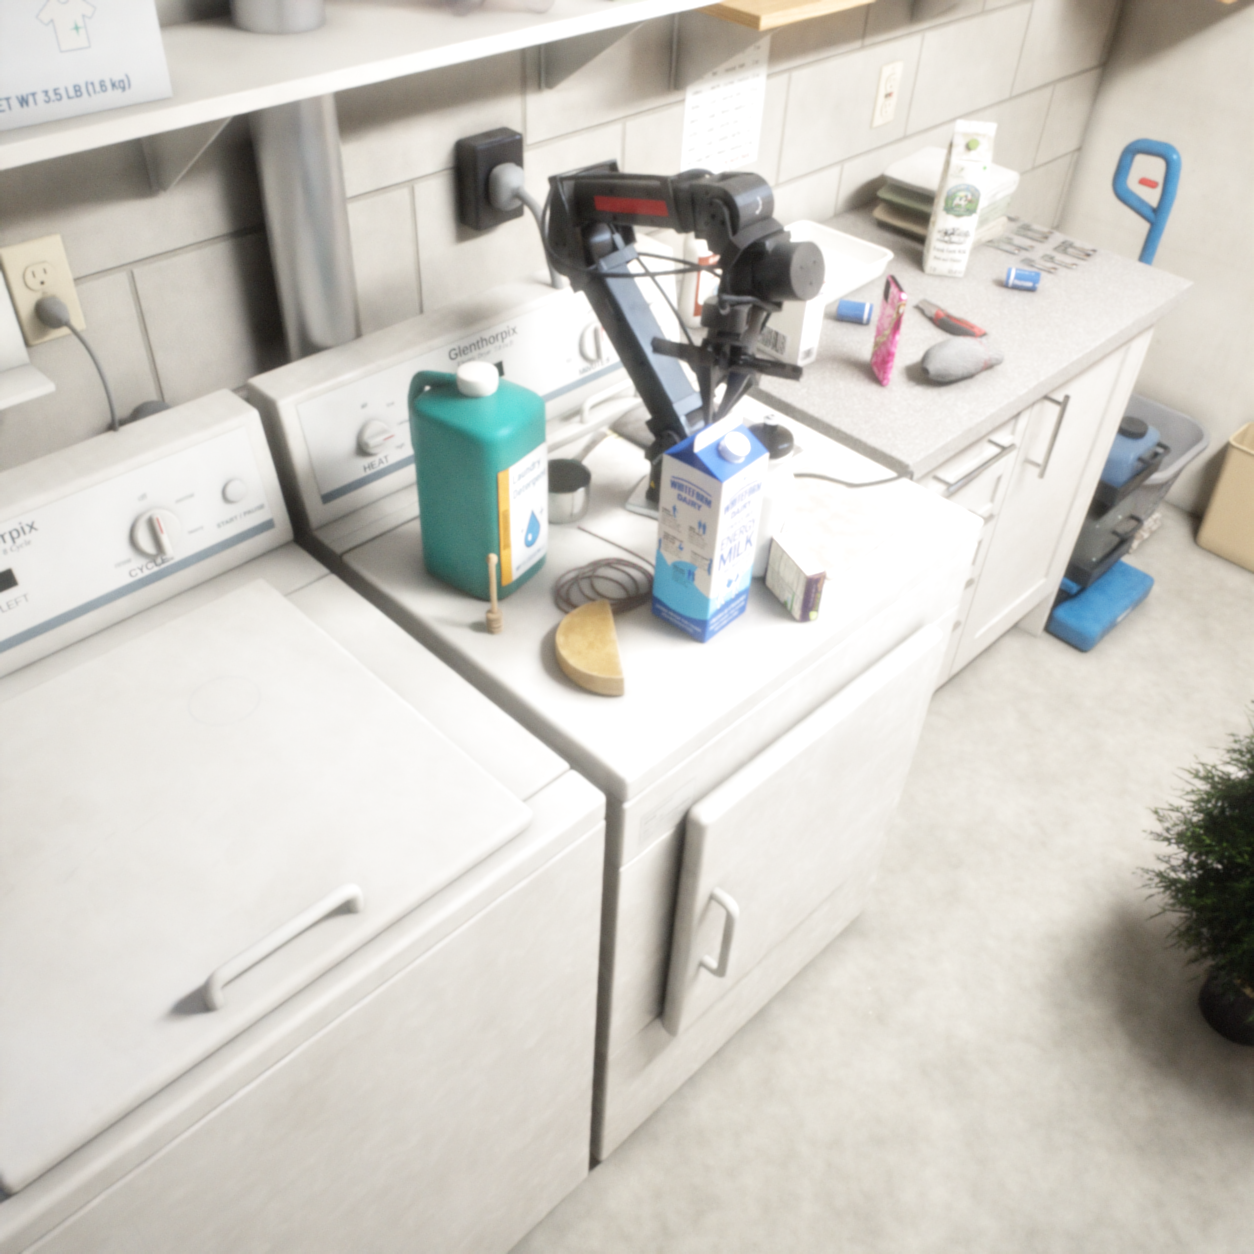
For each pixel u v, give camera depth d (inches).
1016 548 93.57
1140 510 117.47
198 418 53.75
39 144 39.71
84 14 39.71
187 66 45.77
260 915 41.04
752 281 49.98
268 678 49.74
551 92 66.16
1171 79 108.89
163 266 54.91
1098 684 105.99
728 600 53.77
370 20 51.44
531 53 63.83
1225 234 111.64
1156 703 104.47
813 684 56.76
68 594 51.04
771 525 55.46
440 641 54.03
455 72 60.99
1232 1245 69.96
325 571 56.80
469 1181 57.18
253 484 55.55
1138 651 109.58
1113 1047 79.31
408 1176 51.79
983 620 96.83
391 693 49.42
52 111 40.61
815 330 73.00
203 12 50.43
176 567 54.19
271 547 57.53
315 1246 48.66
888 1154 73.21
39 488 49.24
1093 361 79.21
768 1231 69.47
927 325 79.08
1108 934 86.06
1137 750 100.07
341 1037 41.75
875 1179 72.02
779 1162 72.55
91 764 45.80
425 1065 47.55
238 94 43.78
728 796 53.54
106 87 41.37
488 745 48.82
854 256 85.75
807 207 89.27
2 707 47.84
